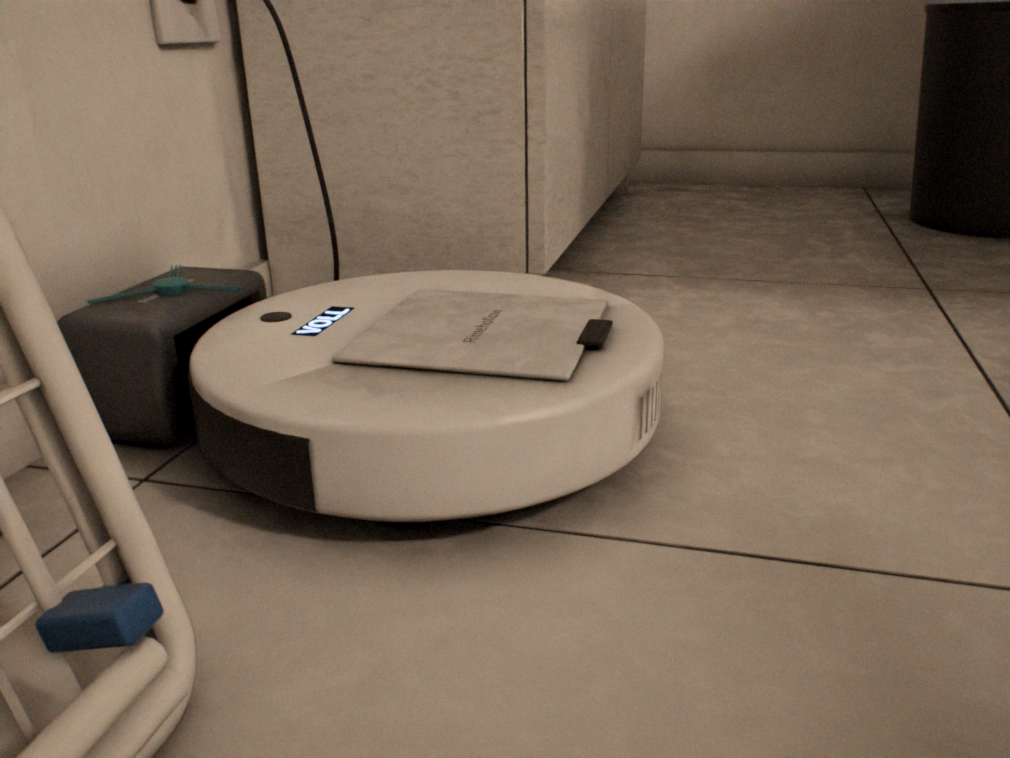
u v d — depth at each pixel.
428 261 0.880
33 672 0.428
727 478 0.594
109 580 0.395
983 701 0.399
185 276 0.723
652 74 1.636
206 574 0.501
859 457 0.620
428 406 0.507
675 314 0.929
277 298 0.716
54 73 0.643
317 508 0.513
